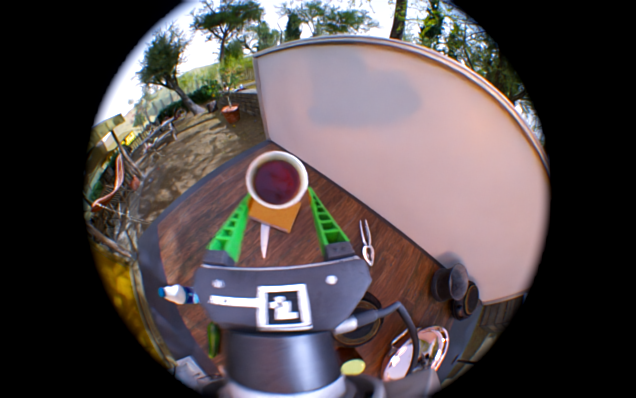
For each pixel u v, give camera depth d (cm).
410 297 32.9
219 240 9.6
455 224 28.4
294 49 30.7
